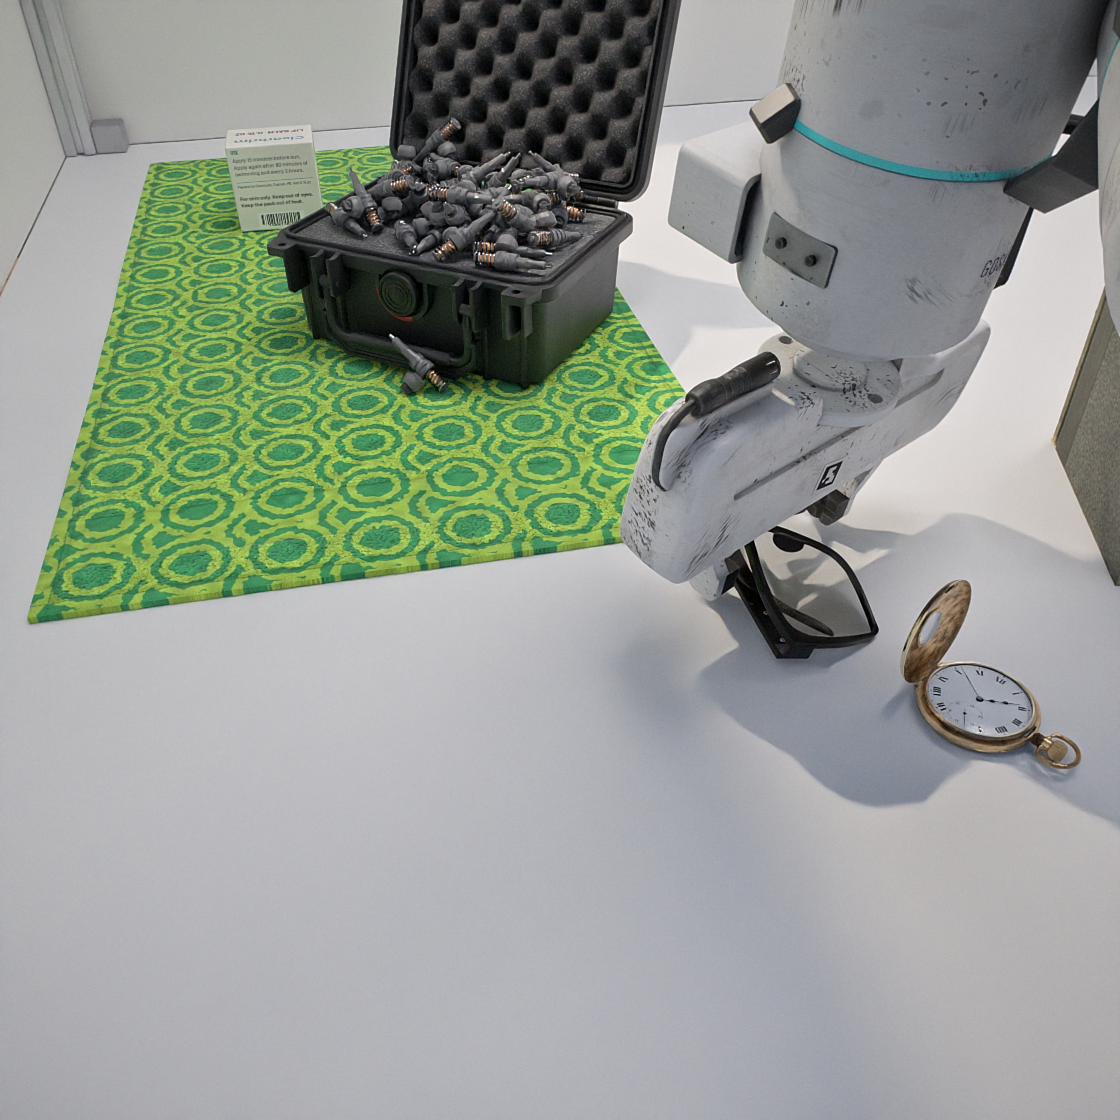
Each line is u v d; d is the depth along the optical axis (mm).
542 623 493
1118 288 223
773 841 395
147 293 781
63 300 782
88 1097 322
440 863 388
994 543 539
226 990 350
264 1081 326
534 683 462
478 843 395
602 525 547
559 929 366
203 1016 342
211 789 416
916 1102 319
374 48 1077
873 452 488
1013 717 433
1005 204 344
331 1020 341
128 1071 328
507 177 690
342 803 411
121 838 398
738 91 1186
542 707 450
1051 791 413
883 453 497
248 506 563
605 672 467
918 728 439
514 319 623
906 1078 325
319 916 371
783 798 411
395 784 418
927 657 458
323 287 665
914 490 577
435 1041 335
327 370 683
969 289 368
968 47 302
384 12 1058
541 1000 346
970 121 317
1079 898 375
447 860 389
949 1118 316
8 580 521
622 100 697
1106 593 507
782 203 366
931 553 533
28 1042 336
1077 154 289
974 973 352
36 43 984
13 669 471
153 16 1017
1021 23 296
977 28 298
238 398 655
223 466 594
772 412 406
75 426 638
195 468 593
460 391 660
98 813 408
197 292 781
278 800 412
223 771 424
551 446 608
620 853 391
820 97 334
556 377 674
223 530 546
